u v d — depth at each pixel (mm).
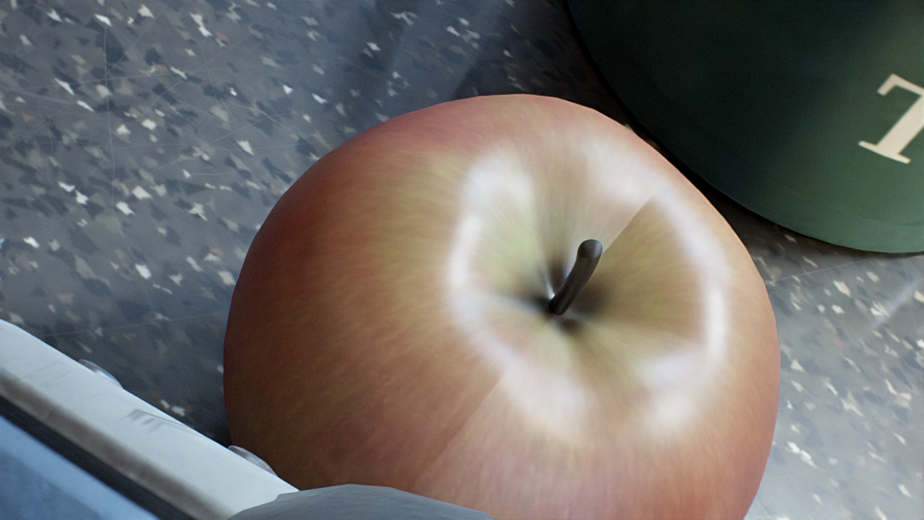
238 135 234
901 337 255
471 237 159
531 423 151
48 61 231
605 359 159
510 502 150
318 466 155
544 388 153
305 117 240
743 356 165
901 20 211
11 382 52
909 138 230
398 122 175
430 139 168
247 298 169
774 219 255
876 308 256
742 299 167
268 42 245
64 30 235
